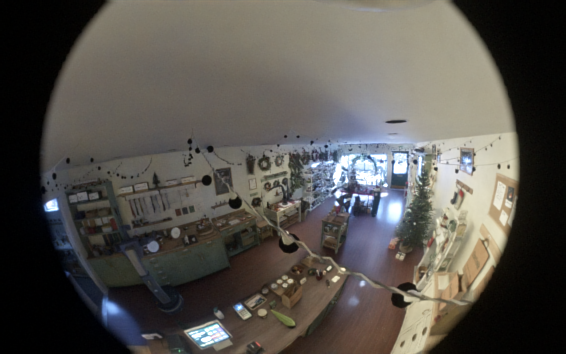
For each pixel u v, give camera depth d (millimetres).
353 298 1228
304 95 352
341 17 80
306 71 222
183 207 2208
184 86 209
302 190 4960
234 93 302
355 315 901
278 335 476
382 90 262
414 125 637
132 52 60
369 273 1634
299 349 540
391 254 1873
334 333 703
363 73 203
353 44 126
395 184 5597
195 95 265
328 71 216
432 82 136
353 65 182
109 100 110
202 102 318
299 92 330
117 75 75
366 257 2072
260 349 325
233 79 232
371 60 153
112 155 759
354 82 250
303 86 293
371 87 259
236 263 2340
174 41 87
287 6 73
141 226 1469
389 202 4313
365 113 518
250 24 98
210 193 2654
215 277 1862
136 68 93
